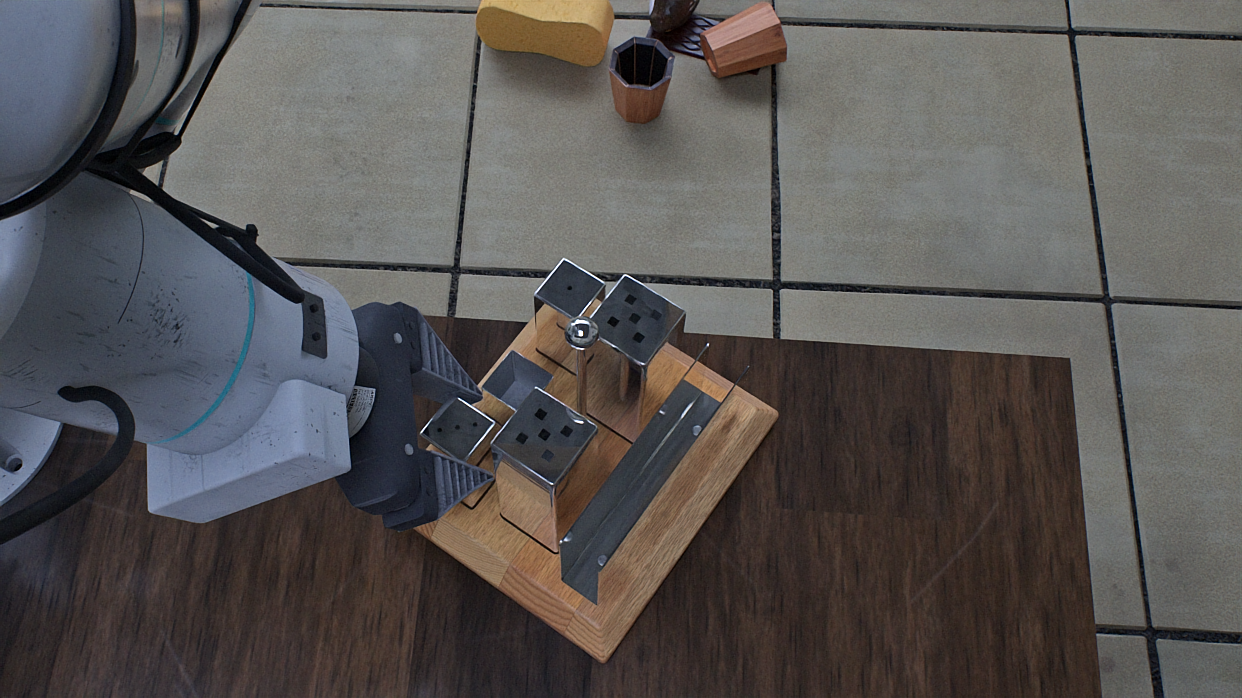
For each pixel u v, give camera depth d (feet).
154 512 2.053
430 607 2.693
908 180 5.761
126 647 2.681
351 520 2.779
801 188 5.763
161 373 1.808
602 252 5.664
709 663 2.625
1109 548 5.033
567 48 5.994
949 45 6.061
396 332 2.372
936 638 2.629
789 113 5.932
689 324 5.504
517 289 5.605
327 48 6.179
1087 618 2.635
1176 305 5.474
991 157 5.797
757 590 2.683
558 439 2.358
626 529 2.665
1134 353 5.373
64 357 1.699
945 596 2.664
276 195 5.846
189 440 1.947
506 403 2.817
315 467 1.960
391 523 2.330
